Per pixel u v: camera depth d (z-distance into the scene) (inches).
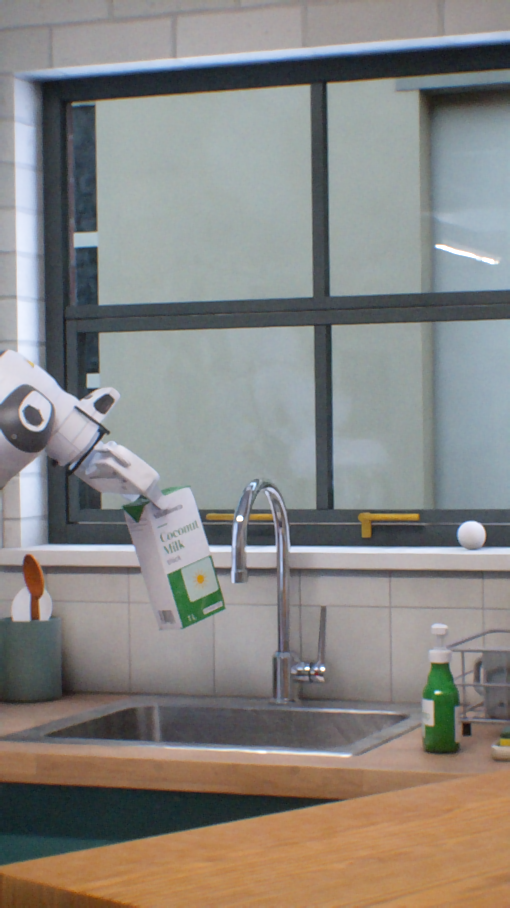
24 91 137.09
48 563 134.32
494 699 112.78
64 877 64.30
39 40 135.05
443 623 125.77
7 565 135.50
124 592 133.19
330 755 106.60
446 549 127.34
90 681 134.14
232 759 105.71
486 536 129.12
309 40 128.53
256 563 129.26
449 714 106.68
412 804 76.05
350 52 130.37
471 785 79.95
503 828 71.22
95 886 62.95
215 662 131.05
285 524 126.03
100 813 109.06
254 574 130.03
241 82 134.37
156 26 132.13
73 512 139.22
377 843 68.93
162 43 132.00
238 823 72.82
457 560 124.71
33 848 110.48
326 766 103.08
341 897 60.99
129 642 133.13
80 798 109.45
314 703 126.59
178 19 131.59
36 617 129.78
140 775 106.49
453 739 106.79
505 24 124.16
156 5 132.10
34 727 117.25
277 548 126.39
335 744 123.43
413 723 116.85
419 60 130.15
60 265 139.14
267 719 125.03
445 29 125.46
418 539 130.67
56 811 109.96
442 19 125.52
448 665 107.88
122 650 133.31
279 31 129.21
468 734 112.74
